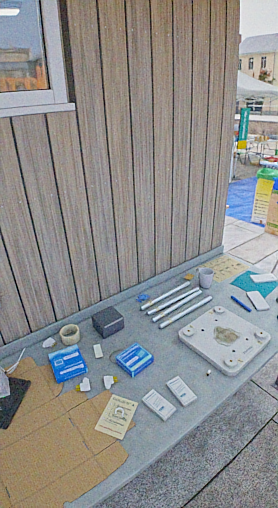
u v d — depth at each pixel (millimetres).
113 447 856
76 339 1273
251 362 1132
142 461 816
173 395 1022
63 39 935
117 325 1314
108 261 1389
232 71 1416
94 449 852
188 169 1488
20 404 1001
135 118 1184
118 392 1044
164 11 1063
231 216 4642
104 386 1070
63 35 926
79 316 1387
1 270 1077
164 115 1267
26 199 1042
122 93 1105
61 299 1302
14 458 822
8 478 764
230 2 1235
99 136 1118
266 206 4155
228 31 1298
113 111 1112
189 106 1334
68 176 1102
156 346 1241
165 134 1311
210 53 1286
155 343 1257
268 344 1211
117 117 1133
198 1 1133
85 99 1026
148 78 1146
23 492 729
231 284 1630
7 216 1017
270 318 1358
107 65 1023
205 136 1474
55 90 955
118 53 1028
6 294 1126
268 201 4106
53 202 1105
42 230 1121
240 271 1748
